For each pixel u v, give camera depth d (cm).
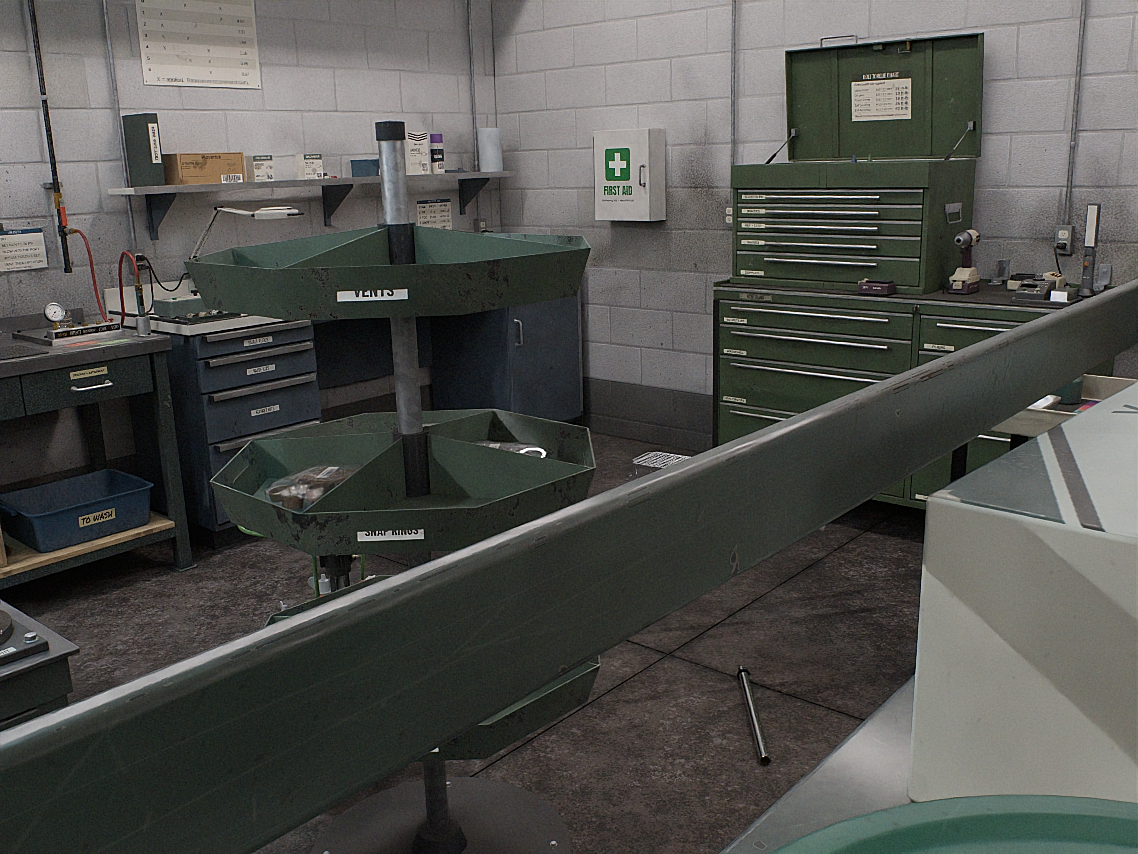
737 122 485.6
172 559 412.1
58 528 366.0
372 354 534.7
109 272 430.7
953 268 408.9
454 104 558.3
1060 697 21.2
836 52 438.3
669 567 17.6
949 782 23.3
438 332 558.5
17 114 394.3
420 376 568.2
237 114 463.7
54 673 131.0
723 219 501.5
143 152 414.8
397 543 176.6
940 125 420.4
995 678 22.1
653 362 547.0
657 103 512.2
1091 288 373.4
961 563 22.1
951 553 22.2
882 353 395.7
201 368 398.4
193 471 417.0
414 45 532.4
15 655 128.2
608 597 16.4
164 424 385.7
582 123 544.3
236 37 457.3
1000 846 12.0
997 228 419.2
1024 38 397.6
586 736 277.1
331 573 264.2
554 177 564.3
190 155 424.5
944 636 22.7
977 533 21.7
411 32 529.8
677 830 237.1
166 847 11.0
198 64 445.9
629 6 510.4
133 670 320.8
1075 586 20.5
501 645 14.6
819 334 411.2
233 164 440.0
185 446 417.0
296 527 175.9
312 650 12.1
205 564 405.9
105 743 10.3
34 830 9.9
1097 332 35.9
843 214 400.6
